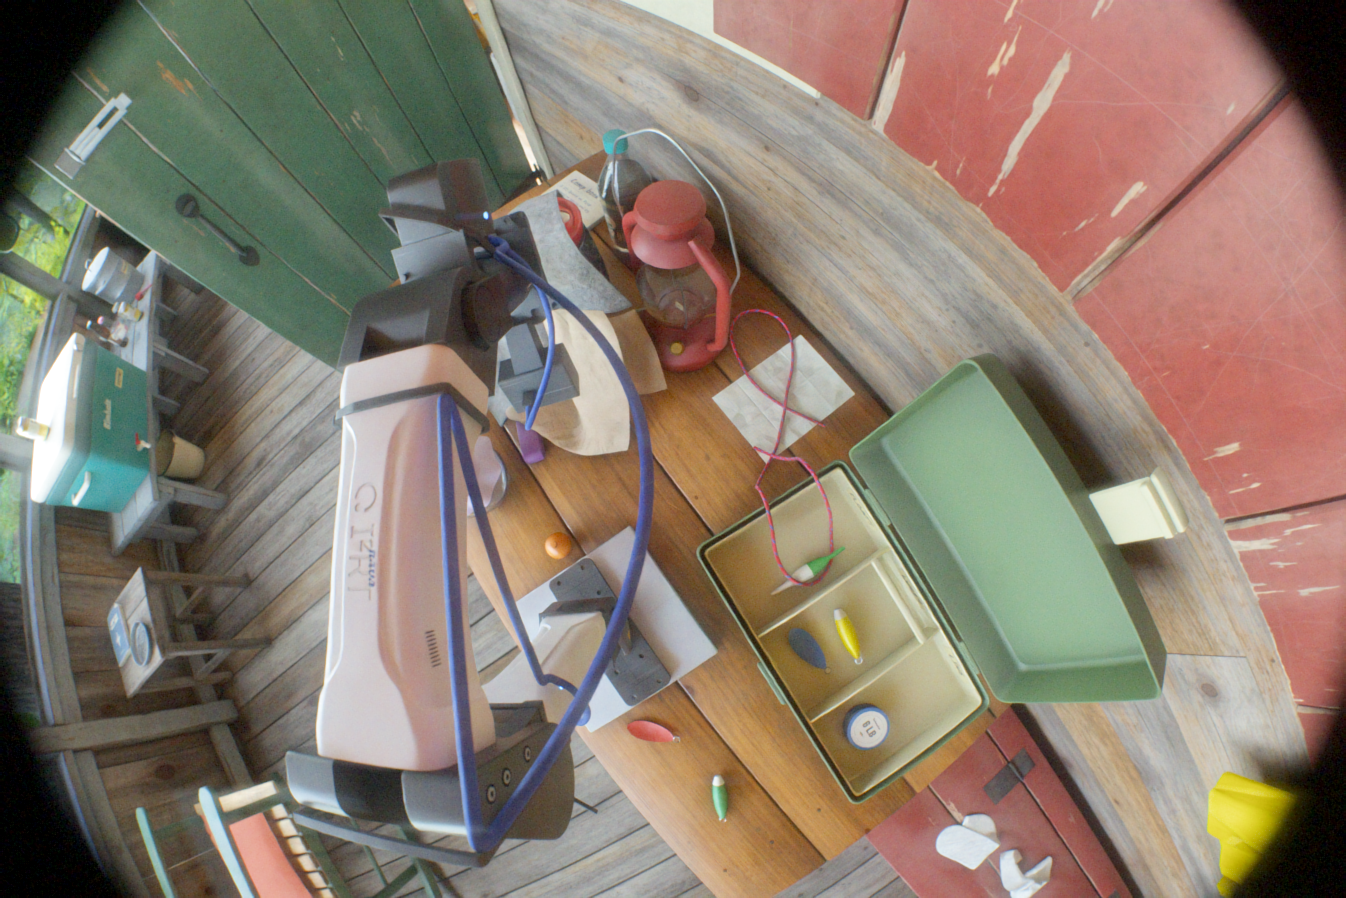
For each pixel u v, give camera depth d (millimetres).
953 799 690
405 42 727
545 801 173
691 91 526
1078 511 286
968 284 382
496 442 659
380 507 160
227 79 459
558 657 310
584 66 688
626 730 537
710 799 503
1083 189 148
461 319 206
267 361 1652
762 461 626
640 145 756
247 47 451
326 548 1386
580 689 141
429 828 114
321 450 1497
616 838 1083
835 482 546
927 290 435
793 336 676
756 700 538
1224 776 225
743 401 651
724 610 574
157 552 1279
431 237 228
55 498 749
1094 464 350
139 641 822
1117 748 491
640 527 174
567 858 1066
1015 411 313
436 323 191
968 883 622
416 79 819
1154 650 251
